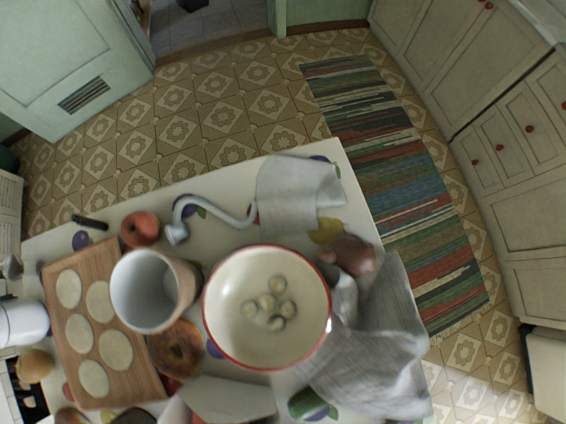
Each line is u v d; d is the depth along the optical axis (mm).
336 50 1459
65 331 291
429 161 1229
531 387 826
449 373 920
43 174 1191
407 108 1331
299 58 1427
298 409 251
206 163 1209
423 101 1339
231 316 308
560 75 486
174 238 324
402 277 280
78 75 1000
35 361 235
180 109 1307
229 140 1246
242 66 1402
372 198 1164
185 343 283
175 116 1293
